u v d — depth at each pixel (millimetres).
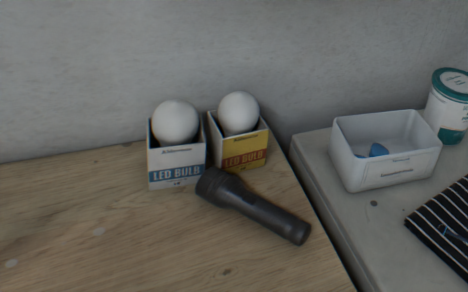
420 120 797
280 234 557
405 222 656
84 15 535
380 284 566
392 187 725
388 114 788
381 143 814
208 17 622
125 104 621
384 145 812
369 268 584
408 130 831
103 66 578
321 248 568
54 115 576
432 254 625
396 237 636
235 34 659
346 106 871
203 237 542
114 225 529
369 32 804
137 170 609
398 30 842
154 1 571
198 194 575
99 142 629
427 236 635
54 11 516
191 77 655
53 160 591
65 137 598
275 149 710
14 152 572
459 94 800
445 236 646
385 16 805
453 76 857
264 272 521
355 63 825
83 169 589
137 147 645
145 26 581
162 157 565
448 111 816
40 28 517
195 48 635
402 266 596
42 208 526
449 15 900
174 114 561
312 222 601
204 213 573
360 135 783
